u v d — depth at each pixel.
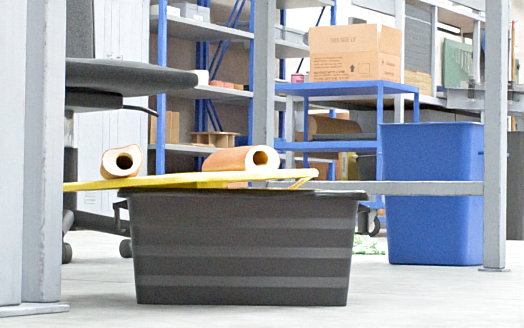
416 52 8.194
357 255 4.148
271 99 3.399
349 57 7.595
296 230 1.835
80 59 3.190
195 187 1.880
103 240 5.772
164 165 10.078
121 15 8.867
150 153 9.927
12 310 1.585
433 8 8.386
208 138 9.984
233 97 10.164
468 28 9.374
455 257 3.349
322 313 1.706
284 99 10.515
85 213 3.380
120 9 8.855
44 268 1.727
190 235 1.828
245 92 10.026
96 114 8.639
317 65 7.687
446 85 14.405
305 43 10.955
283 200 1.836
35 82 1.738
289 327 1.490
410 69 8.120
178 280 1.827
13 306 1.638
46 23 1.734
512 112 8.794
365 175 8.169
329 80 7.648
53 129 1.743
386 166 3.433
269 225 1.833
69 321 1.530
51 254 1.739
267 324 1.526
